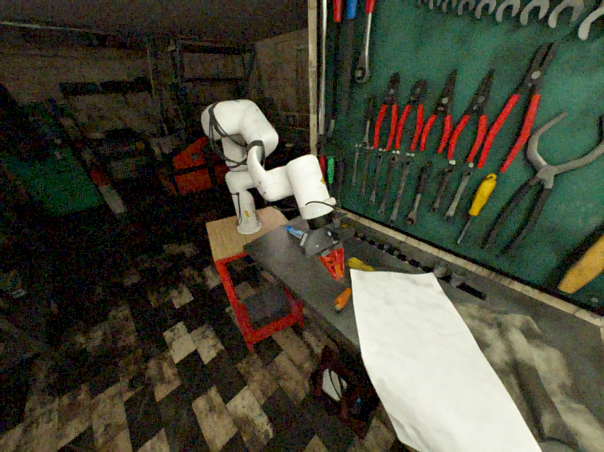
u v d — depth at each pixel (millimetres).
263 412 1173
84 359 1444
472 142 475
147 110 3790
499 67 400
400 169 619
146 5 1113
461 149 495
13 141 1400
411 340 451
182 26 1506
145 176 3729
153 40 2008
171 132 3467
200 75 3256
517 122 413
